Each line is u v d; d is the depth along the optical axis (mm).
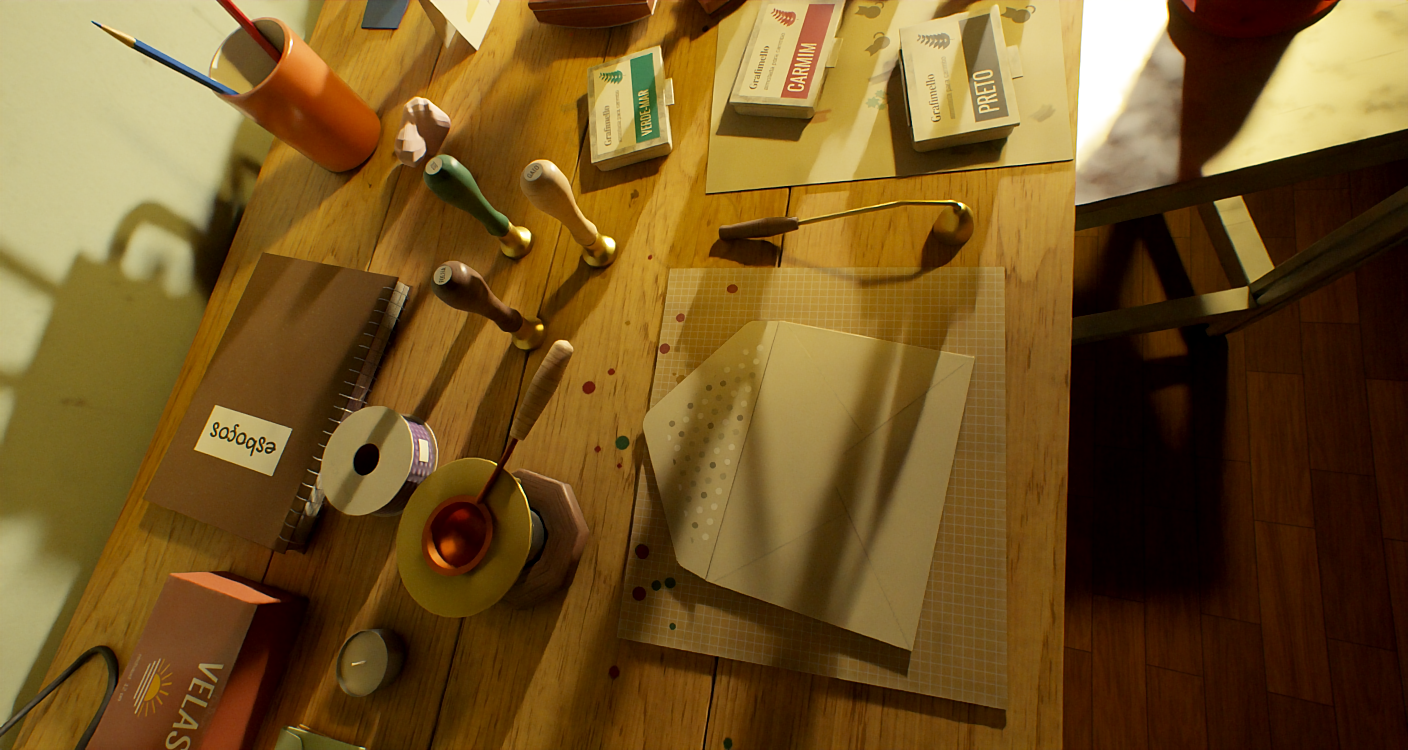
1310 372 901
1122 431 942
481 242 424
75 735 398
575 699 318
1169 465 913
